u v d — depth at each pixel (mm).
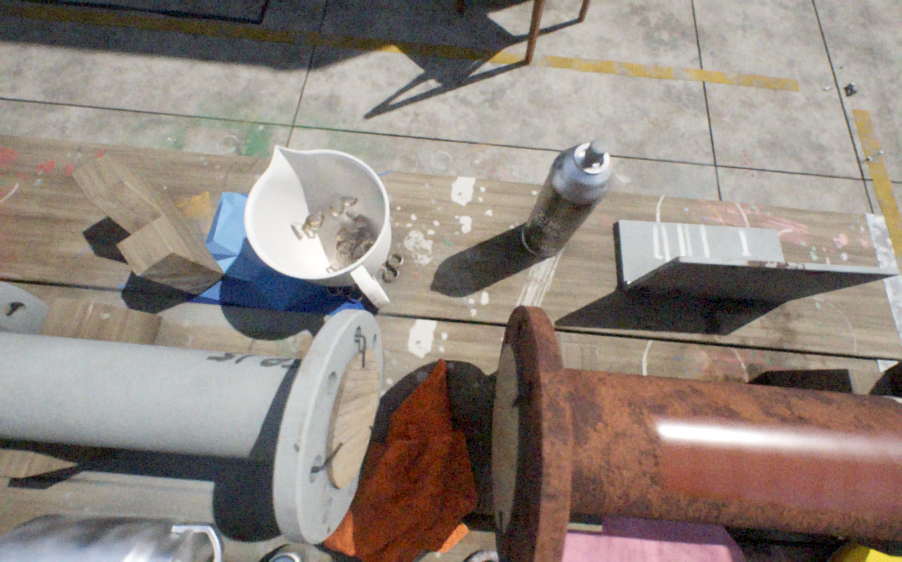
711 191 1376
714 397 249
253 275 429
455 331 419
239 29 1536
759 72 1565
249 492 362
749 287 393
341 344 241
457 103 1459
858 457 223
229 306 417
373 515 318
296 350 406
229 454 253
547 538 165
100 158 375
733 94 1523
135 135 1363
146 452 369
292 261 376
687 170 1401
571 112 1465
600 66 1543
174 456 369
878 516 222
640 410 234
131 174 396
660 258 446
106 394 245
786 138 1463
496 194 475
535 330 217
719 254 451
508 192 476
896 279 458
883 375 330
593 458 218
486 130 1425
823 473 219
